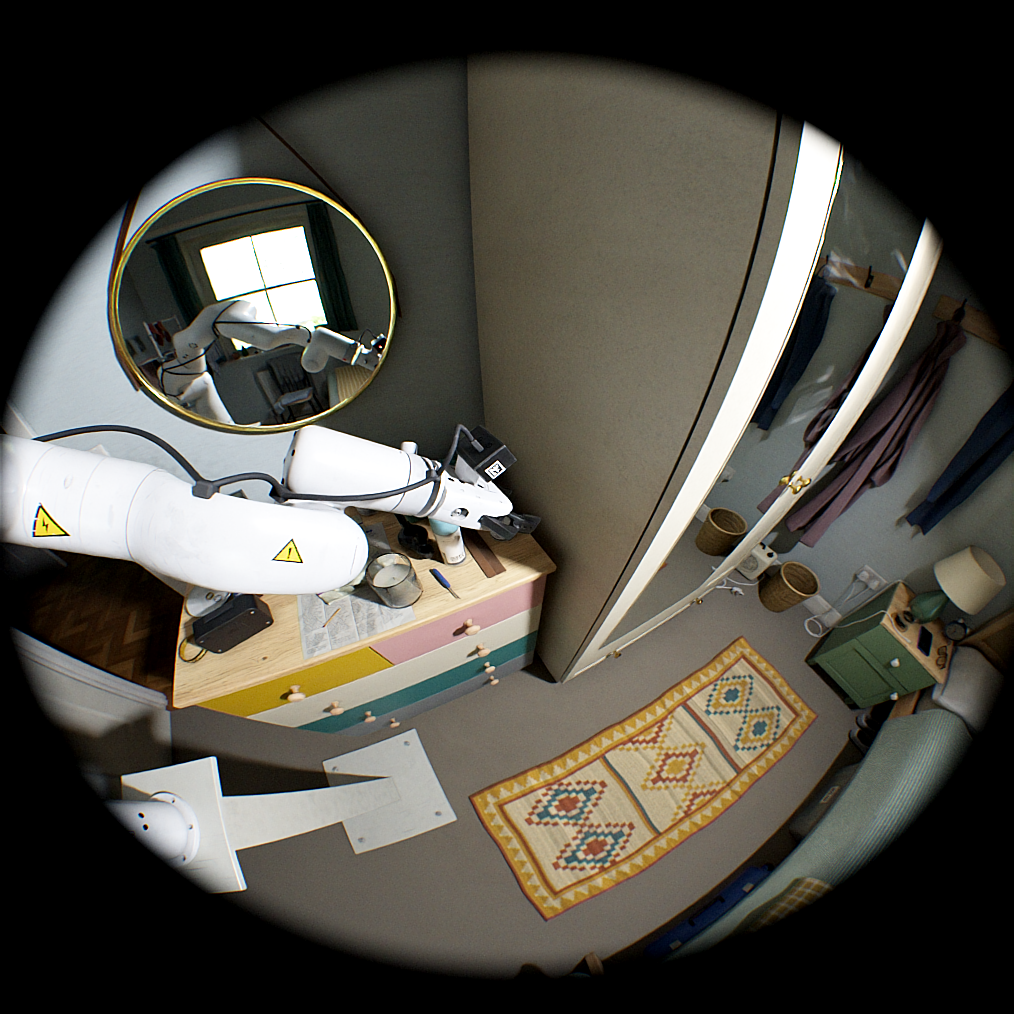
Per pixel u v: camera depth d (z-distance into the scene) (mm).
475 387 722
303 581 199
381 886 607
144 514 139
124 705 716
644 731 1074
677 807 834
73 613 1187
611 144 176
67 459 108
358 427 651
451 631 628
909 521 848
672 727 1079
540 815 848
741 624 1427
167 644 1205
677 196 171
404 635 547
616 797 888
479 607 607
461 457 346
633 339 295
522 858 724
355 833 743
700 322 224
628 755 1008
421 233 430
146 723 773
